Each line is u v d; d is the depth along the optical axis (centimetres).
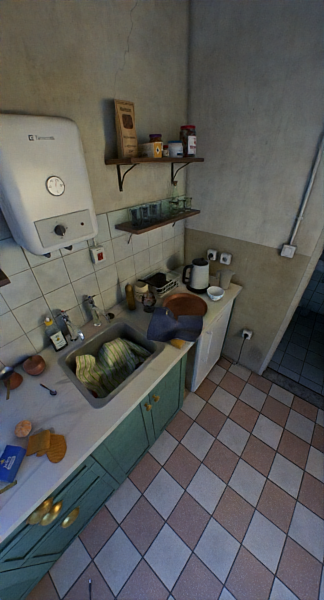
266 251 126.3
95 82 73.2
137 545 94.7
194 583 82.4
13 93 56.7
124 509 107.8
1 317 79.9
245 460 126.8
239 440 137.3
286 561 86.2
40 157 52.6
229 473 121.3
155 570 86.6
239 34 82.8
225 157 116.0
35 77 59.0
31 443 64.8
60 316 102.5
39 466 59.6
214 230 144.6
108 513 106.2
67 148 56.9
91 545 94.4
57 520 70.6
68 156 58.0
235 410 155.5
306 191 97.6
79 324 114.3
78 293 106.1
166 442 138.4
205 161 125.1
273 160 100.8
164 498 112.0
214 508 107.1
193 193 141.8
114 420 72.2
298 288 123.3
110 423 71.3
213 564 87.6
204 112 111.0
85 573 85.4
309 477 115.5
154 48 84.8
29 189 53.6
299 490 110.7
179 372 115.4
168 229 145.8
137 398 79.3
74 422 71.6
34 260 82.5
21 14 49.6
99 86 74.9
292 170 97.3
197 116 114.6
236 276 150.1
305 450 128.6
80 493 77.1
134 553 92.0
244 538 95.2
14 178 50.0
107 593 80.0
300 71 76.6
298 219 104.6
